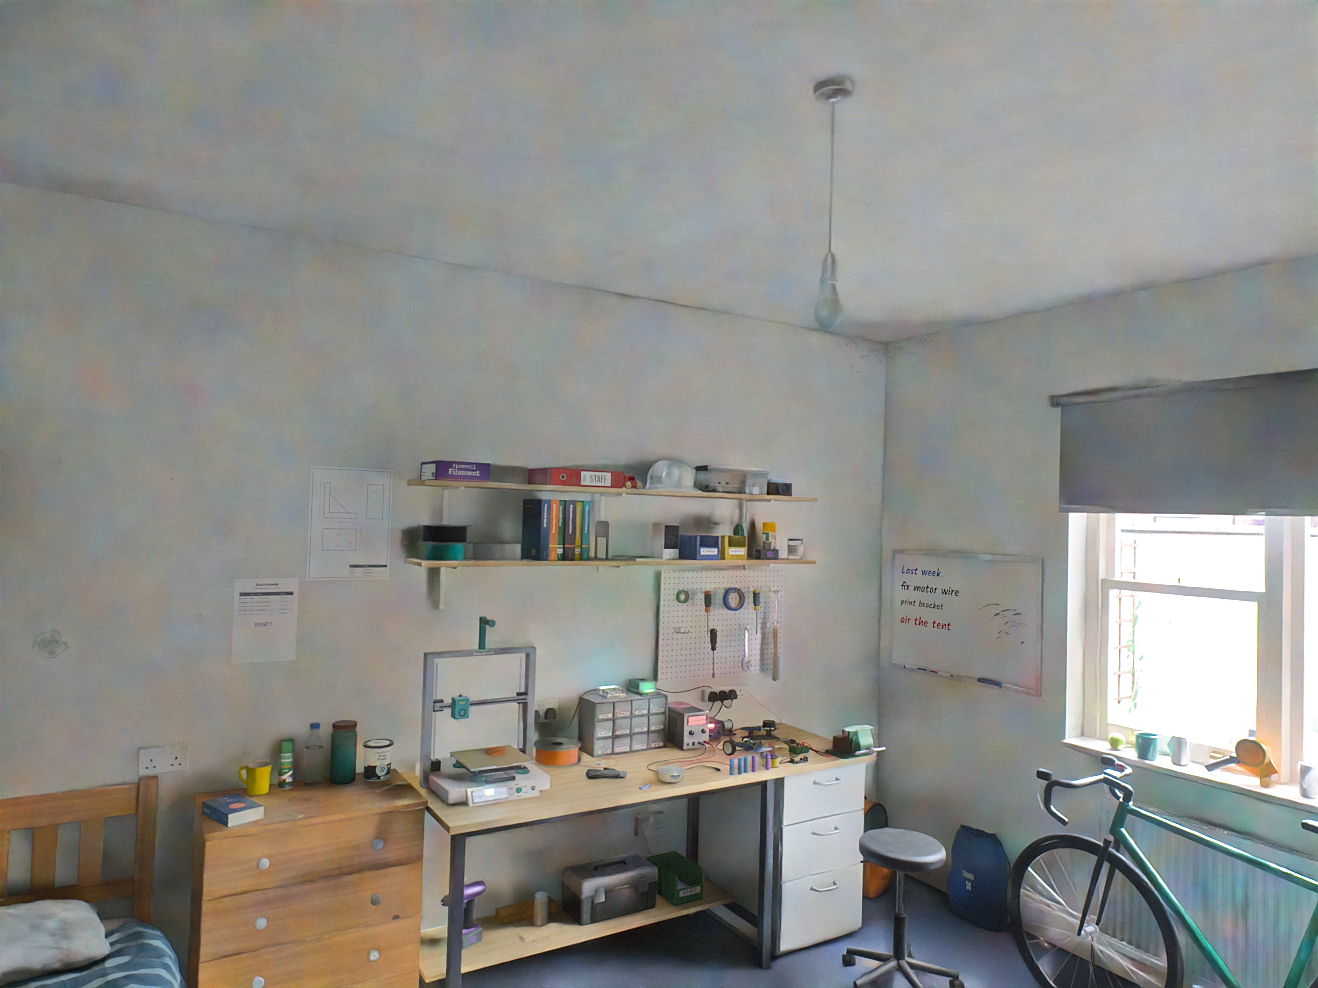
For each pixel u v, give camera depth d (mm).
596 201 2739
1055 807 3810
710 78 1947
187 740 2970
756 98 2034
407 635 3370
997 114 2079
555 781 3274
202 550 3000
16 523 2727
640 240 3117
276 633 3121
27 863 2733
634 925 3457
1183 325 3431
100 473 2845
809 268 3405
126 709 2877
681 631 3992
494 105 2108
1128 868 3017
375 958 2845
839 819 3707
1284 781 3205
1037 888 3868
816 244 3105
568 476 3472
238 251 3069
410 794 3018
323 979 2789
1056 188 2525
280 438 3135
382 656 3319
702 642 4054
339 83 2020
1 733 2702
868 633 4679
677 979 3398
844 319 4257
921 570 4485
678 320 4051
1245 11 1638
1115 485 3621
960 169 2409
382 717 3317
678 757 3645
